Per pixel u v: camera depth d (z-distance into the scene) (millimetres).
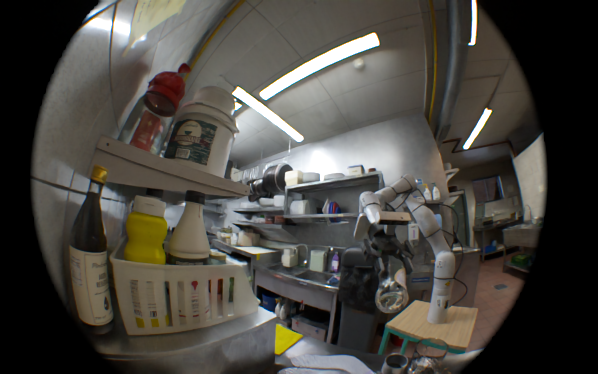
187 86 1306
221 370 123
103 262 94
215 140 441
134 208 165
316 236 1956
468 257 763
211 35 744
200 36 612
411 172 1393
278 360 227
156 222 181
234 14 666
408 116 1522
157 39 186
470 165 2360
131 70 168
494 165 1814
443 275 326
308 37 880
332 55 961
